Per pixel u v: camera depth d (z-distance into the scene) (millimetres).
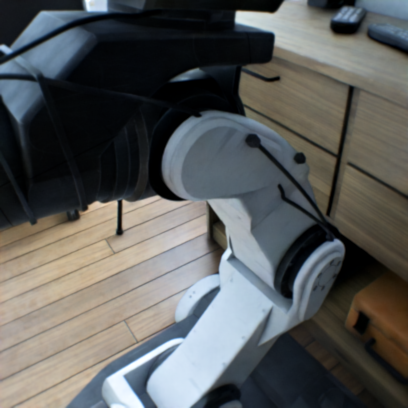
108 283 1352
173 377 712
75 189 316
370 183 750
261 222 513
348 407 782
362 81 657
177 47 300
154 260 1435
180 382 701
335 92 742
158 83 306
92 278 1371
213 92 374
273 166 411
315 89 783
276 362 896
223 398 694
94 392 867
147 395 862
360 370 1019
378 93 639
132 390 776
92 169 308
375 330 988
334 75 703
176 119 344
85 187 322
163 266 1411
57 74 259
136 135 331
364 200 779
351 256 1173
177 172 338
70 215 1596
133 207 1684
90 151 299
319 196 892
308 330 1173
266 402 842
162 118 335
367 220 791
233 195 409
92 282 1356
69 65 258
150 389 739
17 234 1563
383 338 972
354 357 1026
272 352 917
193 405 670
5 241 1531
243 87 983
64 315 1245
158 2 255
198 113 334
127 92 294
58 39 286
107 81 280
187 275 1375
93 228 1583
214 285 1078
